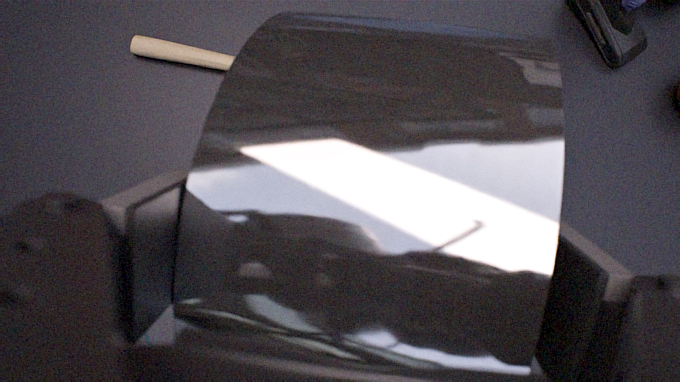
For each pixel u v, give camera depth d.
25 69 0.459
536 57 0.094
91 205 0.065
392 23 0.109
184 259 0.088
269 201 0.085
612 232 0.449
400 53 0.096
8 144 0.449
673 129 0.464
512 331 0.076
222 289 0.087
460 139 0.083
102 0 0.470
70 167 0.447
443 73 0.091
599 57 0.471
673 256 0.447
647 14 0.480
